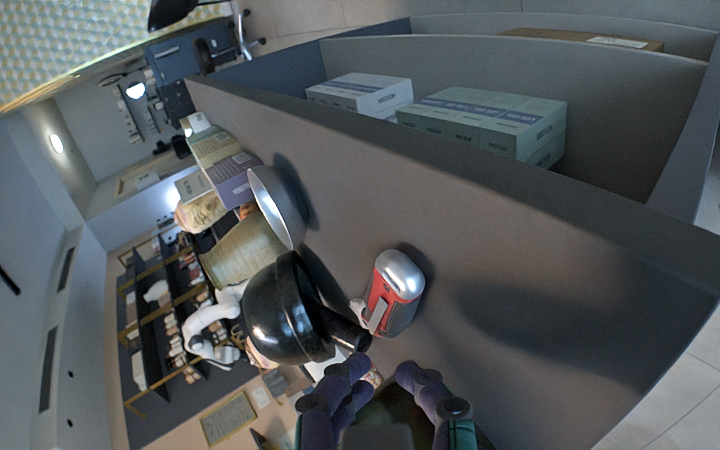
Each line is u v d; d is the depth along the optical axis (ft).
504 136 1.173
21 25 4.912
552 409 0.426
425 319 0.642
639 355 0.261
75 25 5.870
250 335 1.093
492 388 0.554
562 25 2.094
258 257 1.398
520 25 2.357
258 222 1.429
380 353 1.141
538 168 0.355
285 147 0.834
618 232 0.251
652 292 0.228
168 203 14.761
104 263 12.418
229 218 10.992
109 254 13.262
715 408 2.413
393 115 2.087
